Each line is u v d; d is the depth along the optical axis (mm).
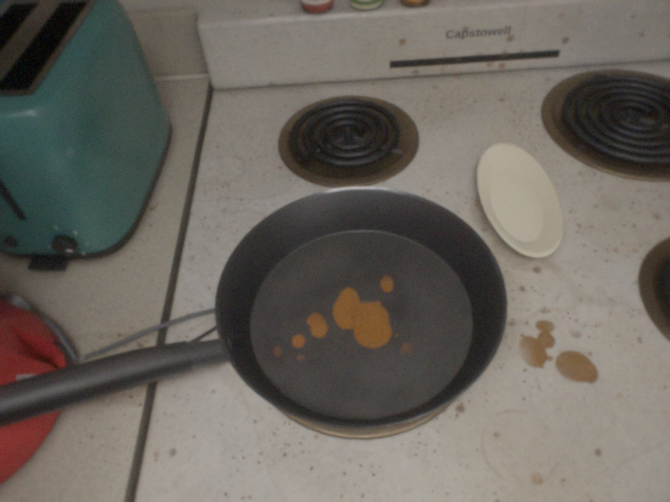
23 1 614
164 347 453
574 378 502
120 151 597
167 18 774
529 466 456
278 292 557
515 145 677
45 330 523
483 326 501
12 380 462
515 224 616
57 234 583
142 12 775
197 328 557
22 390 409
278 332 527
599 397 490
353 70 797
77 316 574
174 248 627
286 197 669
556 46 780
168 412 502
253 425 490
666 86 748
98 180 563
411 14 737
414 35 759
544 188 637
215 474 465
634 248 593
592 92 752
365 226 601
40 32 574
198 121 774
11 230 582
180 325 561
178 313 570
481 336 495
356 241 594
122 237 619
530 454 462
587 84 763
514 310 551
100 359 437
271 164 709
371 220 597
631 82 756
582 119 712
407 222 586
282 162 710
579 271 577
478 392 499
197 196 679
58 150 514
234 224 646
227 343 476
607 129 698
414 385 486
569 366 509
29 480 470
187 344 460
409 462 463
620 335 528
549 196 627
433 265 568
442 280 556
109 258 622
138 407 507
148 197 667
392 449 470
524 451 463
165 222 653
